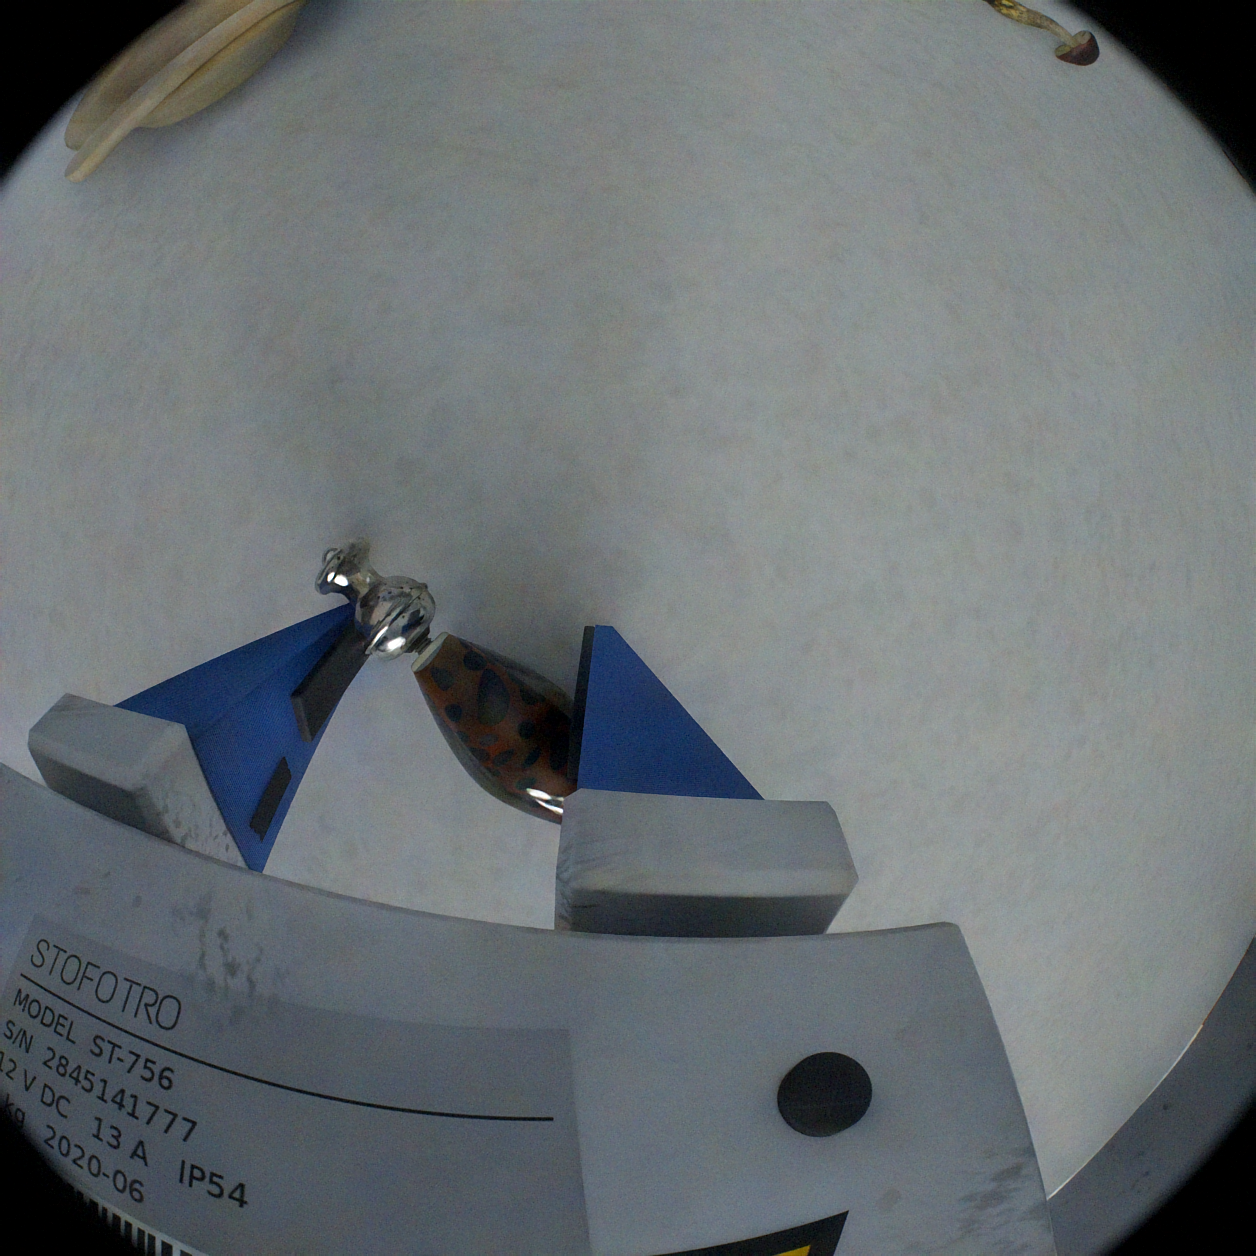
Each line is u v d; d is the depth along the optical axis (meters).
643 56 0.095
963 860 0.133
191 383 0.099
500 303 0.105
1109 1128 0.212
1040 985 0.148
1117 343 0.117
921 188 0.107
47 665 0.103
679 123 0.100
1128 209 0.110
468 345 0.106
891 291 0.111
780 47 0.096
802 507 0.116
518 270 0.104
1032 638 0.126
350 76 0.088
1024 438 0.119
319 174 0.094
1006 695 0.127
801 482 0.115
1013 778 0.131
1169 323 0.118
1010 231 0.110
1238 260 0.117
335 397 0.105
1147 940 0.157
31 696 0.103
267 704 0.071
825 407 0.114
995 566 0.122
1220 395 0.124
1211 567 0.132
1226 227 0.114
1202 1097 0.154
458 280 0.103
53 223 0.077
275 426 0.104
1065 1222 0.187
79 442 0.096
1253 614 0.140
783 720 0.122
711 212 0.105
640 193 0.103
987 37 0.094
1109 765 0.136
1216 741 0.144
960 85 0.100
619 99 0.098
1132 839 0.143
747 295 0.109
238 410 0.102
